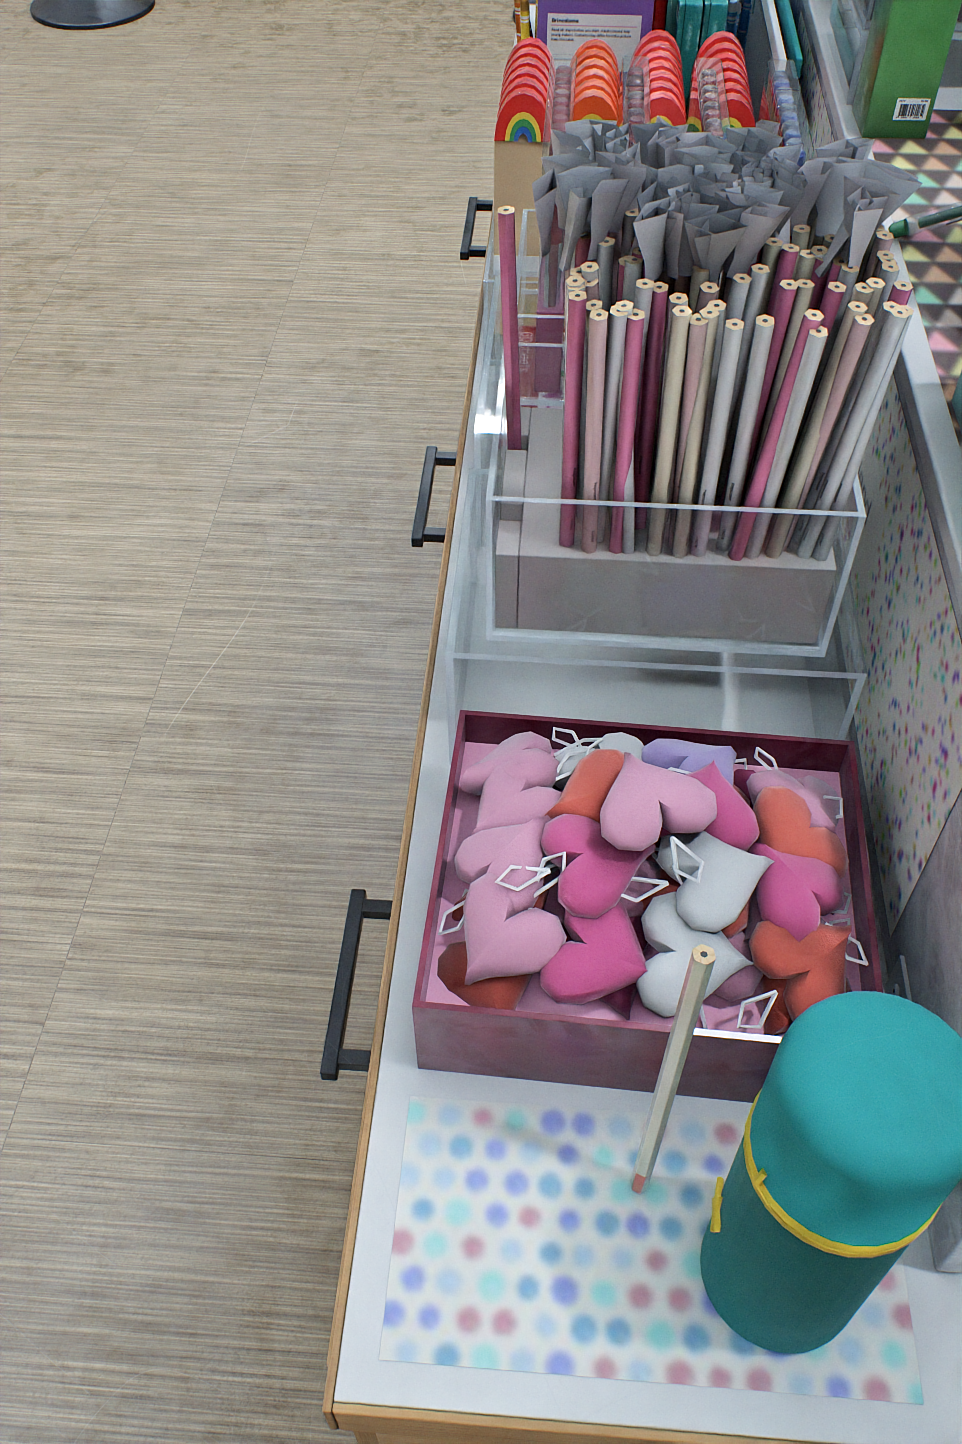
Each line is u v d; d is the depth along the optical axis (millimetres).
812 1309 439
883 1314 497
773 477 539
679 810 526
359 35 3171
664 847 544
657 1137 490
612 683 725
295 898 1453
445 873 593
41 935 1422
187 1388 1112
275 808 1541
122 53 3104
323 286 2360
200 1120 1276
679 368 500
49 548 1866
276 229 2507
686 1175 534
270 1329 1144
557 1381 482
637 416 568
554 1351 489
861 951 541
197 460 2006
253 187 2627
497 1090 560
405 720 1635
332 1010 736
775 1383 481
